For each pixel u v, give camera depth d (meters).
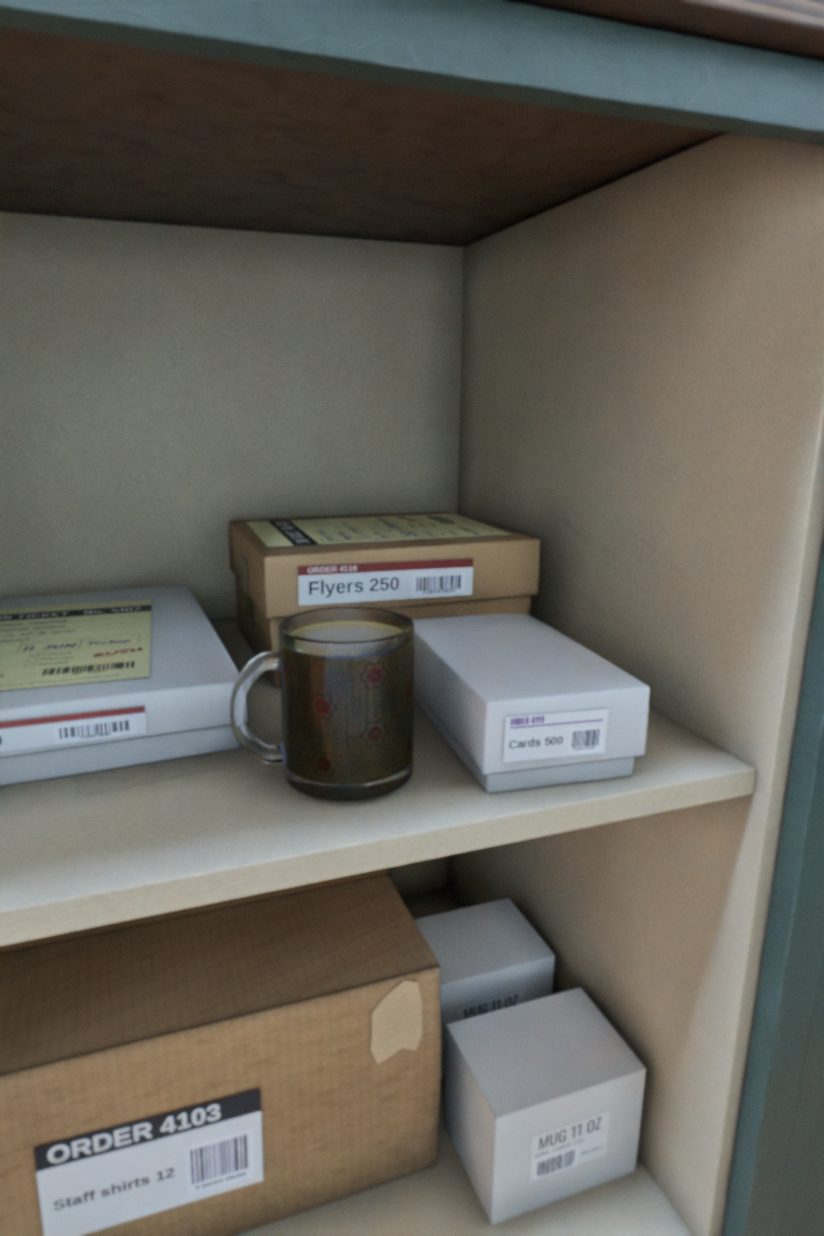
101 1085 0.527
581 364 0.641
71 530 0.766
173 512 0.794
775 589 0.470
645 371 0.566
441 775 0.485
